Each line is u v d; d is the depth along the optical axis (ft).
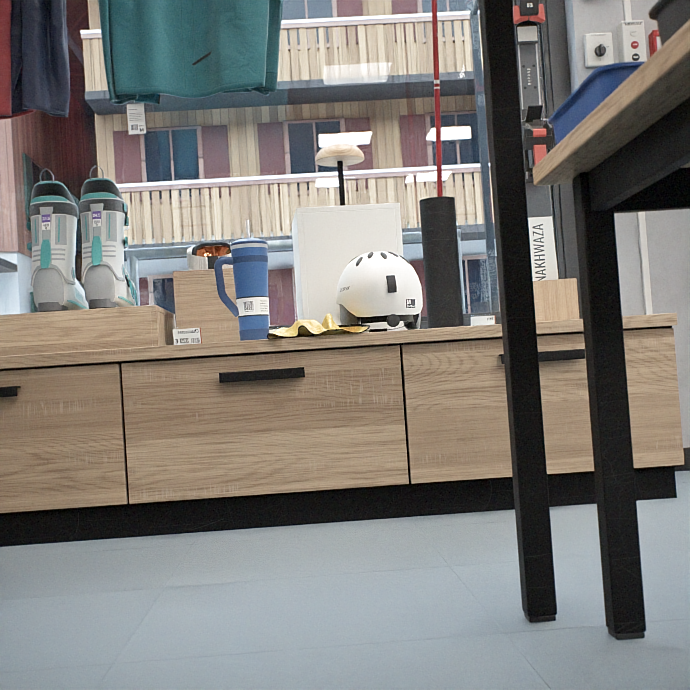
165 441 8.094
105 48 8.935
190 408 8.112
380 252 8.519
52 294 9.063
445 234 9.840
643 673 3.715
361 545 7.035
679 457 8.260
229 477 8.104
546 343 8.251
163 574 6.418
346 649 4.319
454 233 9.901
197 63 9.149
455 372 8.212
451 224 9.878
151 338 8.925
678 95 3.128
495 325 8.174
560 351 8.141
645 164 3.559
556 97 10.827
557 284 9.447
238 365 8.141
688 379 10.485
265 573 6.215
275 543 7.384
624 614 4.179
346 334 8.122
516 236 4.620
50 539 8.189
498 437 8.206
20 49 9.186
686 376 10.485
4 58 9.056
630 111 3.286
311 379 8.161
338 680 3.877
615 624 4.177
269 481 8.116
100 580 6.357
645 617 4.186
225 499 8.259
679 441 8.265
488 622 4.624
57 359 8.019
